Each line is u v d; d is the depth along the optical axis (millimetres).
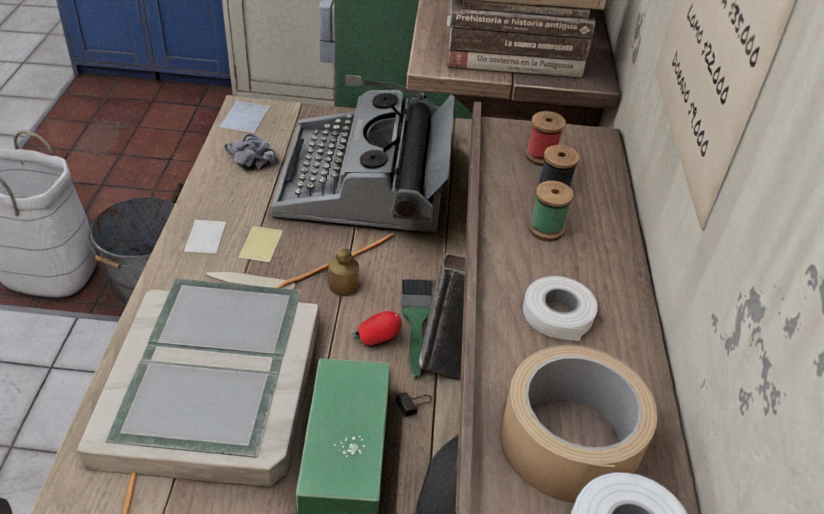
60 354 2367
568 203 734
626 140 892
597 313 693
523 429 539
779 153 492
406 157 1395
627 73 920
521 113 1041
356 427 1078
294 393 1137
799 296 448
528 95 941
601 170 851
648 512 416
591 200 811
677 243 675
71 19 3314
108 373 1202
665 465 583
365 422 1084
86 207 2865
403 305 1326
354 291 1354
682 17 717
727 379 540
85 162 3059
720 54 609
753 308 509
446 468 1072
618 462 524
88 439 1062
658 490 426
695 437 589
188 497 1060
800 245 453
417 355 1249
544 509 551
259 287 1286
